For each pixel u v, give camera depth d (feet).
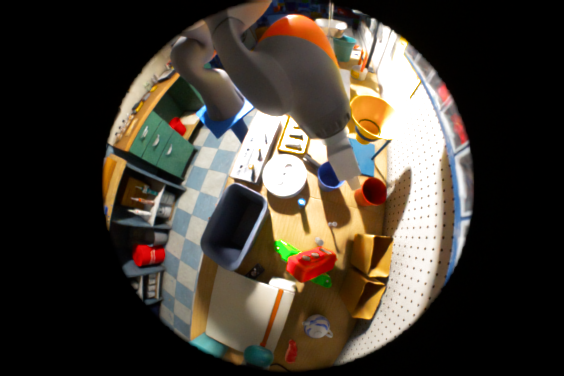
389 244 0.969
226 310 1.010
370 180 1.291
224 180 4.962
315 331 0.900
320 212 1.471
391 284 0.882
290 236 1.424
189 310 3.512
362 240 1.142
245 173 1.563
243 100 2.193
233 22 0.309
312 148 1.709
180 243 4.367
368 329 0.819
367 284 1.071
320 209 1.481
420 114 0.932
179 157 4.547
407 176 1.114
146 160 3.174
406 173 1.138
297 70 0.436
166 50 3.014
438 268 0.488
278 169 1.498
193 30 0.669
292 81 0.462
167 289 3.781
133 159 3.685
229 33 0.327
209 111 2.004
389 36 1.294
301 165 1.488
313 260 1.001
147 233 3.914
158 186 4.020
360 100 1.055
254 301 1.035
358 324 1.009
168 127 3.687
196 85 1.476
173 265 4.109
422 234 0.752
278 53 0.396
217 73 1.551
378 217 1.389
